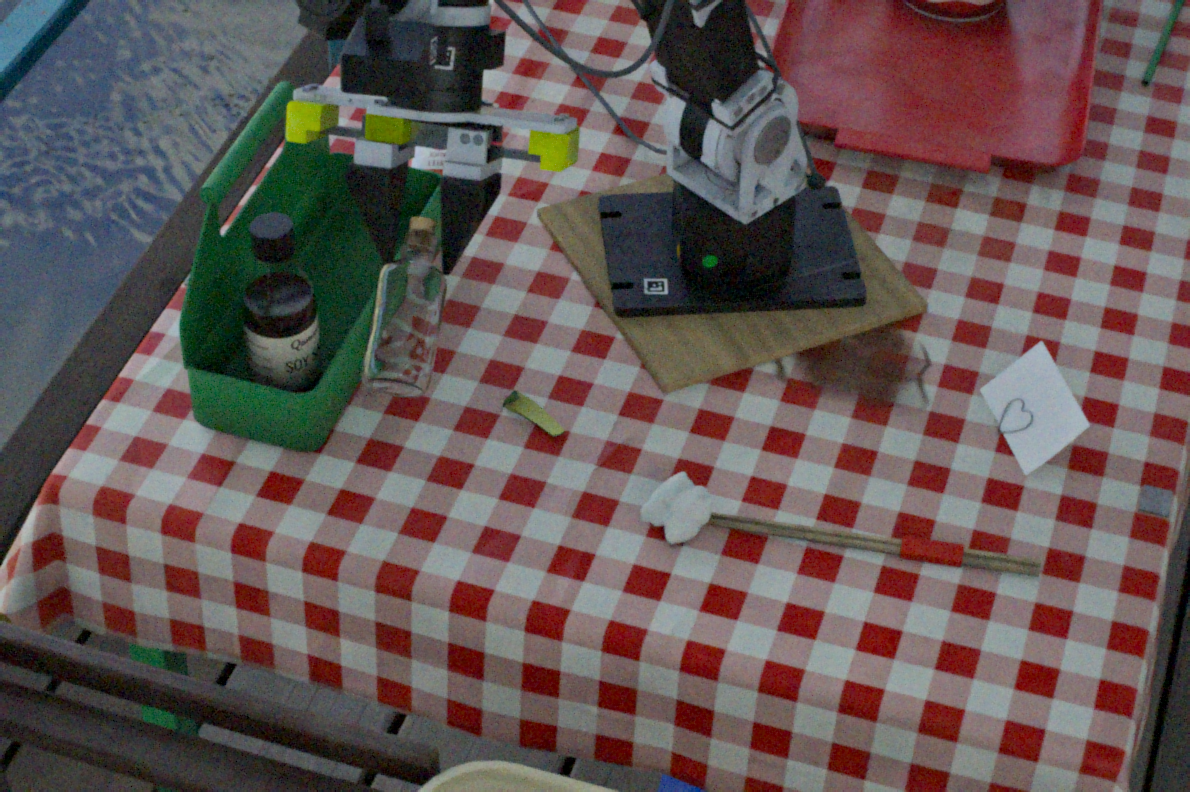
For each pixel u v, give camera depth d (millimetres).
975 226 1686
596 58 1835
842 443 1515
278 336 1465
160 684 1320
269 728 1308
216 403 1487
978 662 1376
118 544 1475
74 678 1341
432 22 1244
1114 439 1522
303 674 1499
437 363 1564
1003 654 1381
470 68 1262
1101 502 1478
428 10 1228
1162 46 1858
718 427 1523
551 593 1412
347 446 1503
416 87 1135
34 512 1483
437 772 1298
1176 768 2239
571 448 1506
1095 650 1384
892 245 1667
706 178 1584
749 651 1380
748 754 1406
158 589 1489
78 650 1336
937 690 1359
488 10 1262
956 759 1352
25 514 2402
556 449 1505
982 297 1627
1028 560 1430
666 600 1410
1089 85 1783
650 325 1583
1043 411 1504
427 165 1712
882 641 1388
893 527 1459
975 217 1694
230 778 1305
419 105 1259
